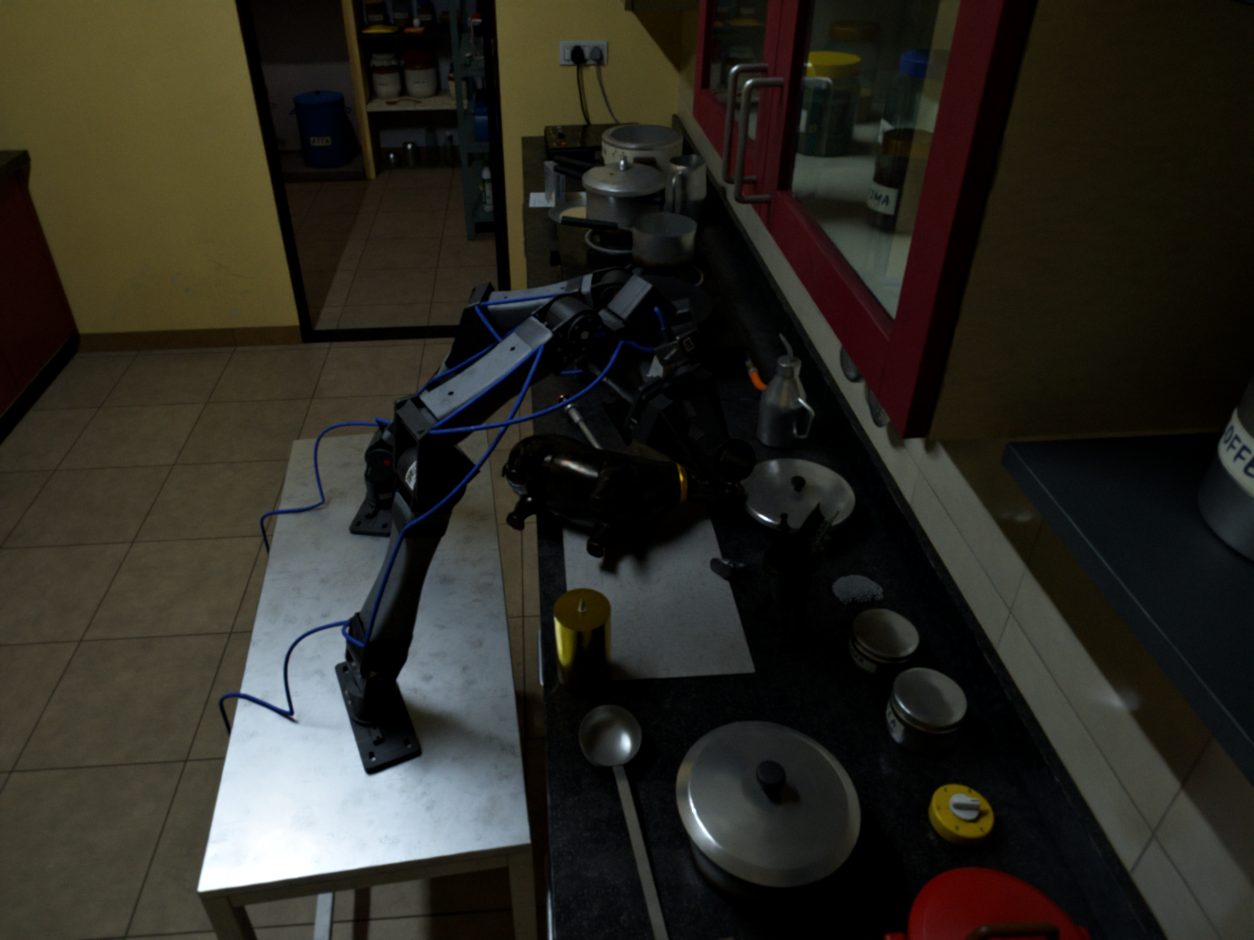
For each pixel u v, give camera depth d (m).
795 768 0.986
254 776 1.138
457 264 4.501
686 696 1.196
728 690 1.204
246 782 1.131
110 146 3.317
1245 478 0.524
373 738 1.163
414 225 4.952
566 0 3.153
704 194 2.544
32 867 1.886
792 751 1.007
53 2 3.046
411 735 1.176
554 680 1.220
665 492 1.423
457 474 1.051
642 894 0.974
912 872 0.993
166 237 3.521
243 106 3.273
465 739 1.182
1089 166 0.562
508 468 1.490
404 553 1.085
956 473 1.263
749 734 1.029
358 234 4.846
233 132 3.320
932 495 1.342
